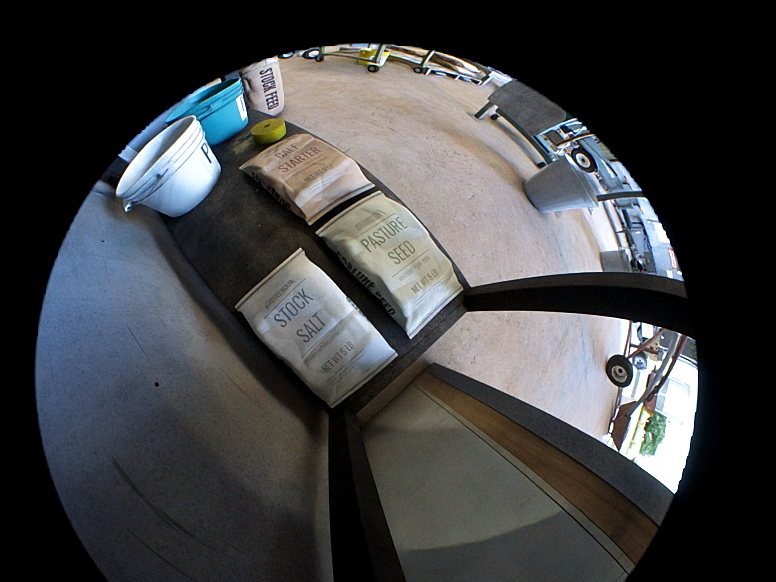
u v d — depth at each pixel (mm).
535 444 244
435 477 353
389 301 385
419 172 527
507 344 763
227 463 212
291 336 353
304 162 259
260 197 317
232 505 170
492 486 253
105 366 94
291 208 317
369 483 256
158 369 188
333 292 345
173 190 167
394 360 466
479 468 298
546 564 95
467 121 408
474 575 154
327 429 598
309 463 382
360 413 724
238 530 148
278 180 264
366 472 278
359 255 335
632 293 69
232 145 226
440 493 315
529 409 297
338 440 350
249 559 127
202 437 203
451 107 357
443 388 559
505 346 764
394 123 422
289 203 305
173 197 187
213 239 323
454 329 705
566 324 821
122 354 128
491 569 146
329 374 379
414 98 332
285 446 359
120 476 66
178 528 91
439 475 350
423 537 262
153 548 51
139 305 188
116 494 50
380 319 439
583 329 873
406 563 235
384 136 451
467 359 744
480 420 378
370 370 434
